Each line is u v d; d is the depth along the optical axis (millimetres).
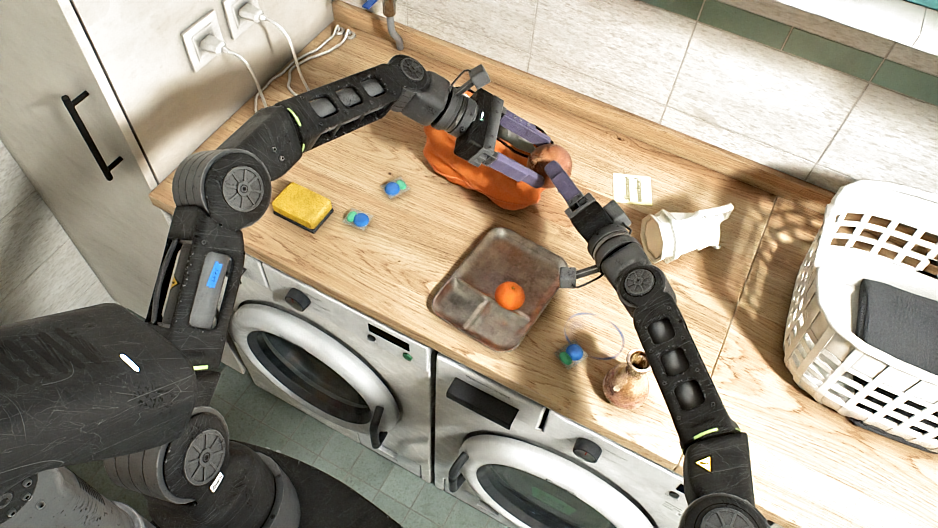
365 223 1301
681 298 1253
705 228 1246
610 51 1366
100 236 1720
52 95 1246
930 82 1110
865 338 1189
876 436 1118
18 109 1376
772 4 1144
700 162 1434
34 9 1049
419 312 1213
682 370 851
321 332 1447
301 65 1561
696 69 1302
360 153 1418
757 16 1171
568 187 1056
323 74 1548
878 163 1258
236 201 814
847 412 1100
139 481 765
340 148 1424
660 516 1310
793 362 1113
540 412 1222
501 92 1538
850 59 1147
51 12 1031
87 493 362
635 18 1286
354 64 1571
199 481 786
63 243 1862
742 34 1207
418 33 1564
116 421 306
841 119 1232
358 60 1579
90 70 1104
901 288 1258
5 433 262
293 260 1264
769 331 1221
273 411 2044
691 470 764
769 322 1232
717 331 1217
